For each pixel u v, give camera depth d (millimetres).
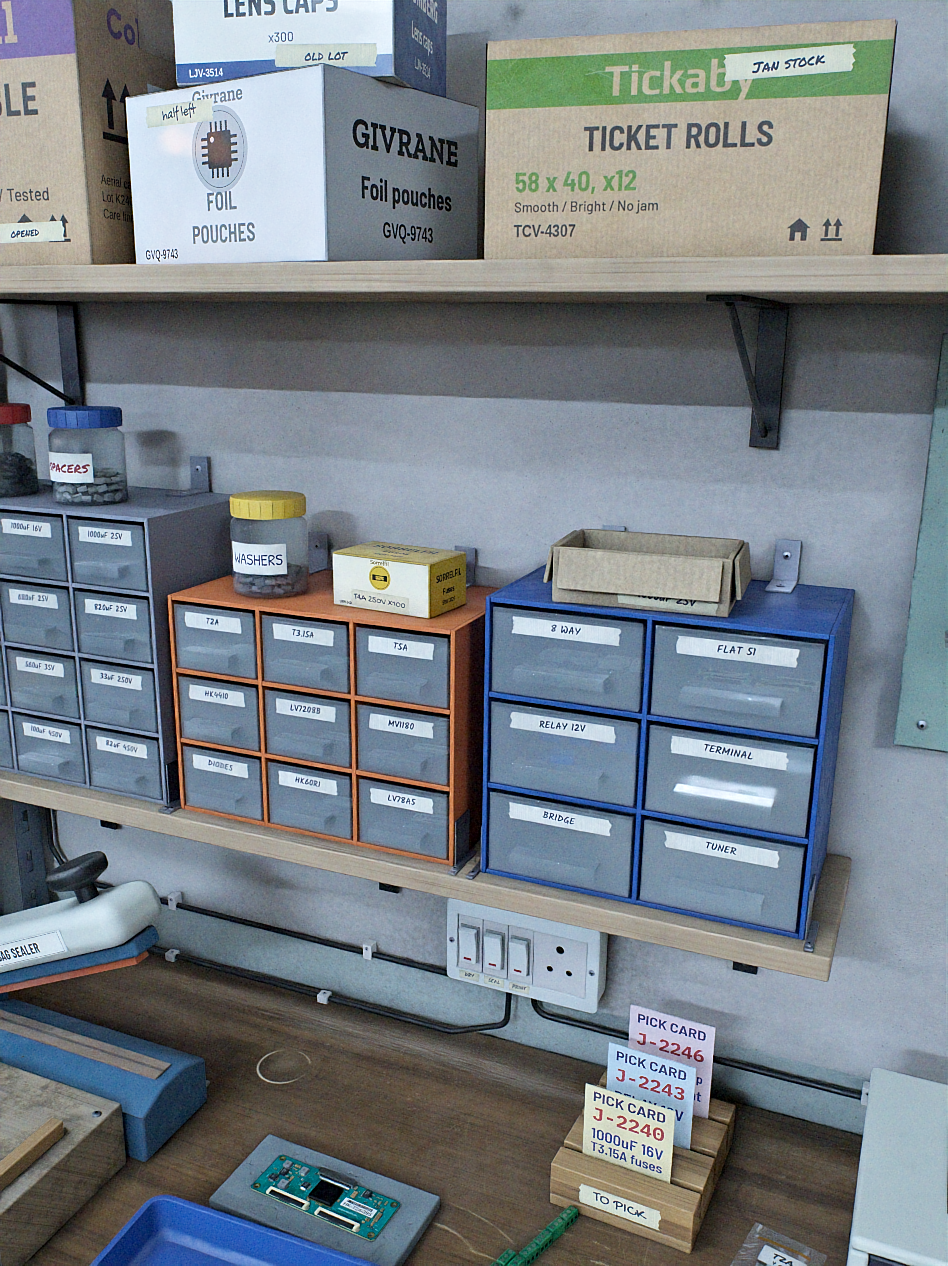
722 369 887
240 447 1083
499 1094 1044
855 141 639
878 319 834
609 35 661
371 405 1017
